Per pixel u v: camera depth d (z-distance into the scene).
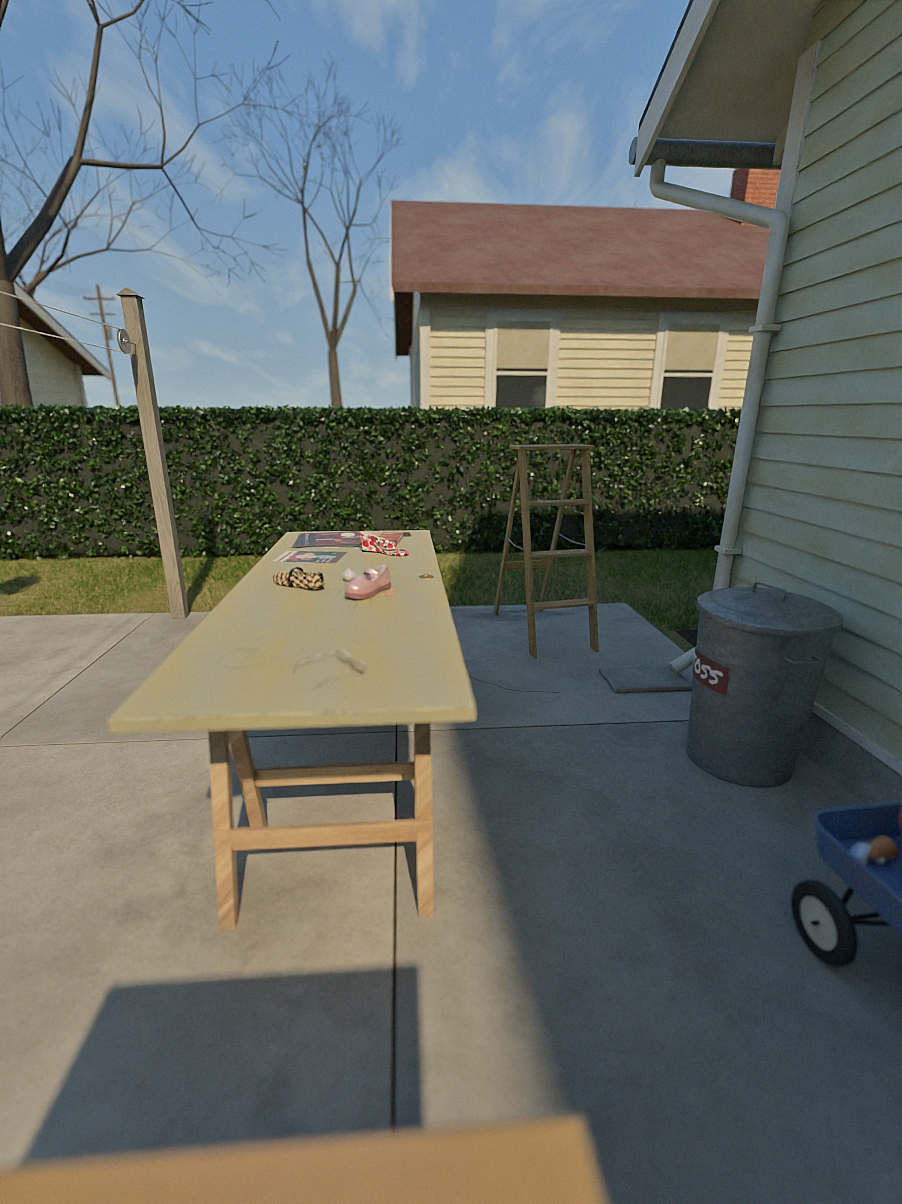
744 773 2.187
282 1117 1.160
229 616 1.771
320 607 1.857
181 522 5.584
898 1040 1.308
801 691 2.049
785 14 2.294
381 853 1.859
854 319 2.113
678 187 2.784
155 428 3.581
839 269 2.174
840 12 2.143
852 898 1.692
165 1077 1.229
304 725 1.209
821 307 2.270
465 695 1.277
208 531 5.632
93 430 5.259
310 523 5.683
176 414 5.243
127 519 5.500
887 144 1.951
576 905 1.665
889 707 1.994
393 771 1.860
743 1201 1.039
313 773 1.839
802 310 2.377
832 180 2.197
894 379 1.950
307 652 1.505
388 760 2.360
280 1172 0.484
